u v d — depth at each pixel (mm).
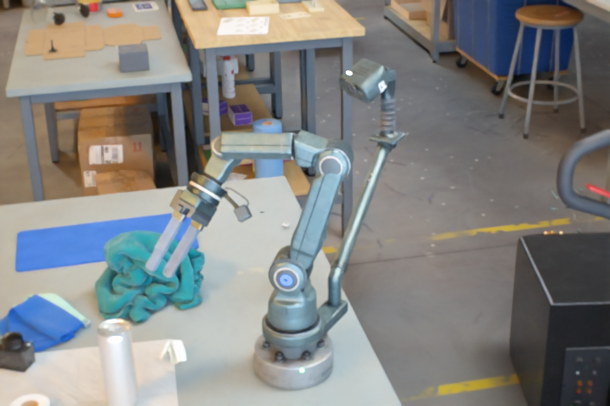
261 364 1744
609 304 2649
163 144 4985
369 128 5256
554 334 2687
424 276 3740
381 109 1957
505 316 3457
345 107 3818
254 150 1606
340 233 4098
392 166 4758
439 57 6474
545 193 4422
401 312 3500
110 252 1976
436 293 3619
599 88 5800
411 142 5050
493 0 5463
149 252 1991
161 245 1631
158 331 1924
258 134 1610
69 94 3566
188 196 1643
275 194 2522
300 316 1708
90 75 3608
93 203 2497
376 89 1871
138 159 4431
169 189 2568
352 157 1612
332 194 1604
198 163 4513
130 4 4675
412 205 4337
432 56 6340
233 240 2284
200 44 3566
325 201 1612
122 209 2459
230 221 2380
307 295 1712
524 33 5527
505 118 5352
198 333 1914
